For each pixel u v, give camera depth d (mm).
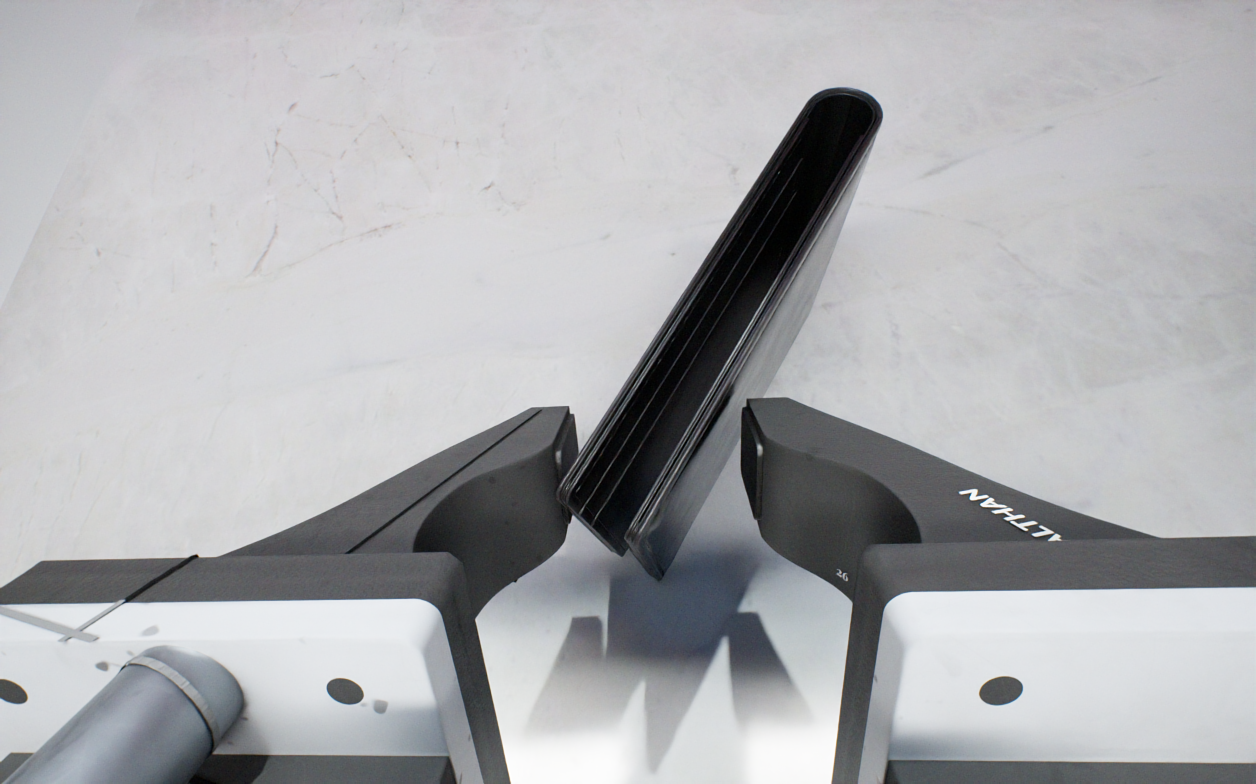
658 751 144
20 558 187
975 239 192
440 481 84
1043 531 62
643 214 214
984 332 178
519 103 247
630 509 139
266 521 182
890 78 227
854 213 203
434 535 76
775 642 150
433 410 191
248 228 236
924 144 211
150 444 199
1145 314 175
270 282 222
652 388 109
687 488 109
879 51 233
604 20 263
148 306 225
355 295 215
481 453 93
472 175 233
